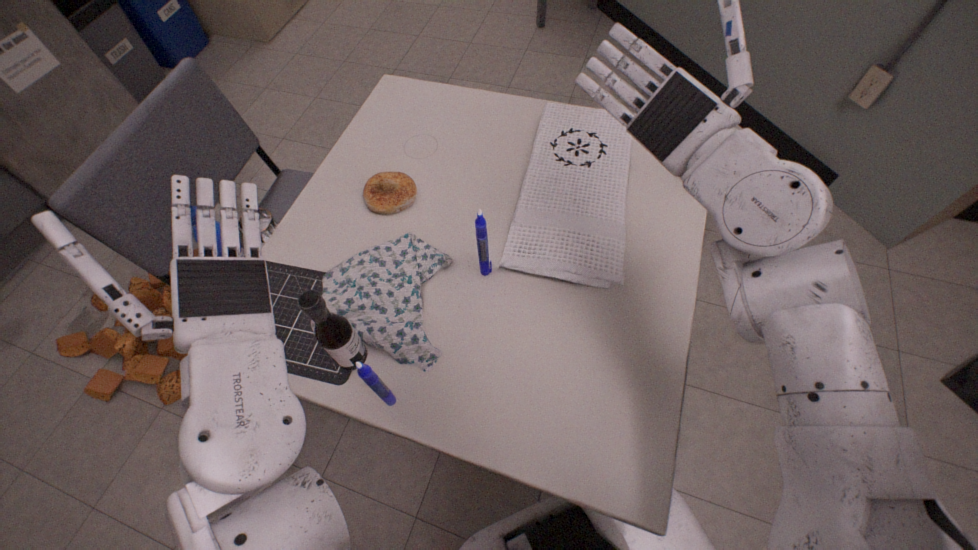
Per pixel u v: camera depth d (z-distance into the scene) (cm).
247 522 30.2
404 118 91.3
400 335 62.6
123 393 144.6
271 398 32.7
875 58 130.4
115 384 143.0
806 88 152.3
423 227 76.3
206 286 38.4
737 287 40.8
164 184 94.1
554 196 75.3
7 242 170.1
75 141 173.8
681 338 62.3
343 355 58.0
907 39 120.3
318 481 33.8
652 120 46.5
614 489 53.3
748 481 117.0
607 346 62.6
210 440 29.4
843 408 33.7
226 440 29.9
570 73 210.0
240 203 184.2
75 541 123.0
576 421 57.7
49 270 174.0
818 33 141.9
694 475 118.8
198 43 242.9
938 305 137.3
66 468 133.6
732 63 41.6
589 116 84.8
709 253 153.5
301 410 33.5
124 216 87.4
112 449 135.4
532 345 63.6
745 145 37.6
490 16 240.6
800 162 164.8
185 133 97.0
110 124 184.2
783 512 35.2
